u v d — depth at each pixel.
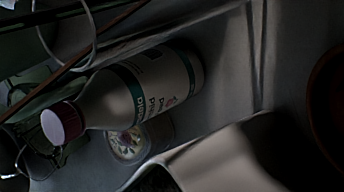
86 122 0.683
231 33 0.709
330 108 0.650
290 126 0.697
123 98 0.690
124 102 0.691
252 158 0.661
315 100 0.645
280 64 0.680
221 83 0.740
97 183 0.948
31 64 0.819
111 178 0.923
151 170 0.655
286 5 0.654
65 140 0.670
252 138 0.673
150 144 0.793
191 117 0.786
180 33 0.756
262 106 0.712
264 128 0.685
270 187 0.655
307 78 0.664
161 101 0.717
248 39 0.697
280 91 0.691
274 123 0.694
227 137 0.661
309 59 0.656
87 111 0.683
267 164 0.666
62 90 0.806
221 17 0.711
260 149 0.670
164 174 0.644
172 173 0.617
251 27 0.689
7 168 0.975
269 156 0.671
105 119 0.691
